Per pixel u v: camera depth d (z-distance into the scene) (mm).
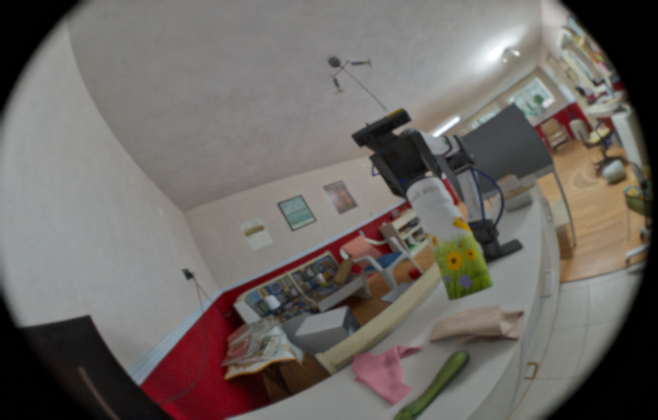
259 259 2343
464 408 77
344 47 915
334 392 231
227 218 2392
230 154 1612
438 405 109
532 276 235
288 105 1337
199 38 492
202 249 2123
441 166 1485
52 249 148
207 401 319
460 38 931
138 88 539
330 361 332
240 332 1100
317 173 3170
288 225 2661
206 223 2263
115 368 103
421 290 485
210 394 377
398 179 358
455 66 1436
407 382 193
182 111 875
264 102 1185
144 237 800
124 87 473
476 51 1149
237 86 926
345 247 2371
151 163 1101
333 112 1709
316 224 2815
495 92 2722
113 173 625
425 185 255
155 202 1220
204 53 592
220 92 904
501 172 1037
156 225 1066
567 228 754
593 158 768
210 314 1171
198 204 2241
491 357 143
